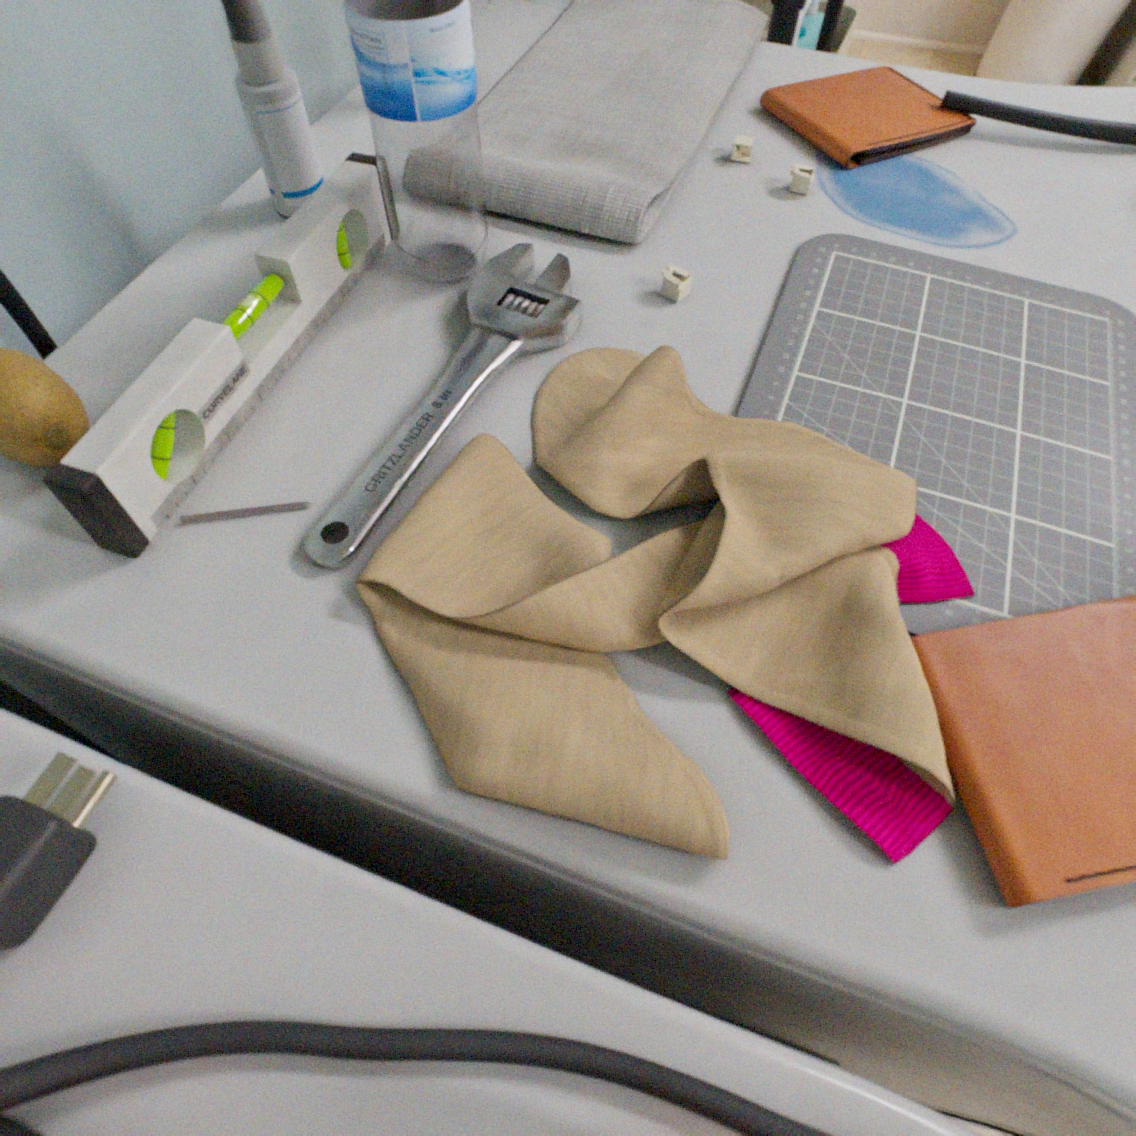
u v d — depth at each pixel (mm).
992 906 225
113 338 360
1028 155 464
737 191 435
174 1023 207
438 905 229
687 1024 211
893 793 240
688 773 234
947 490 309
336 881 230
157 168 530
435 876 367
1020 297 380
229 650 269
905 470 315
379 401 338
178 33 516
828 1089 203
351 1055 199
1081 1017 210
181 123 537
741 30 537
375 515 293
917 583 279
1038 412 335
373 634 273
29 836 208
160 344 358
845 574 266
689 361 355
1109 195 439
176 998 211
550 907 311
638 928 274
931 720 240
